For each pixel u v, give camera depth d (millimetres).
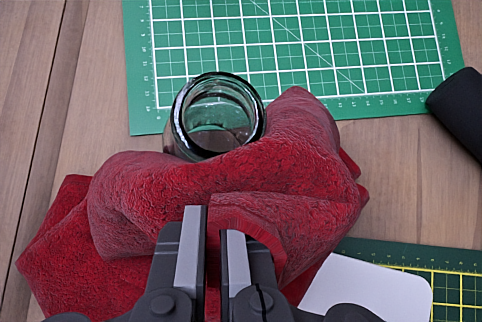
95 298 236
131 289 242
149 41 294
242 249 92
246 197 109
